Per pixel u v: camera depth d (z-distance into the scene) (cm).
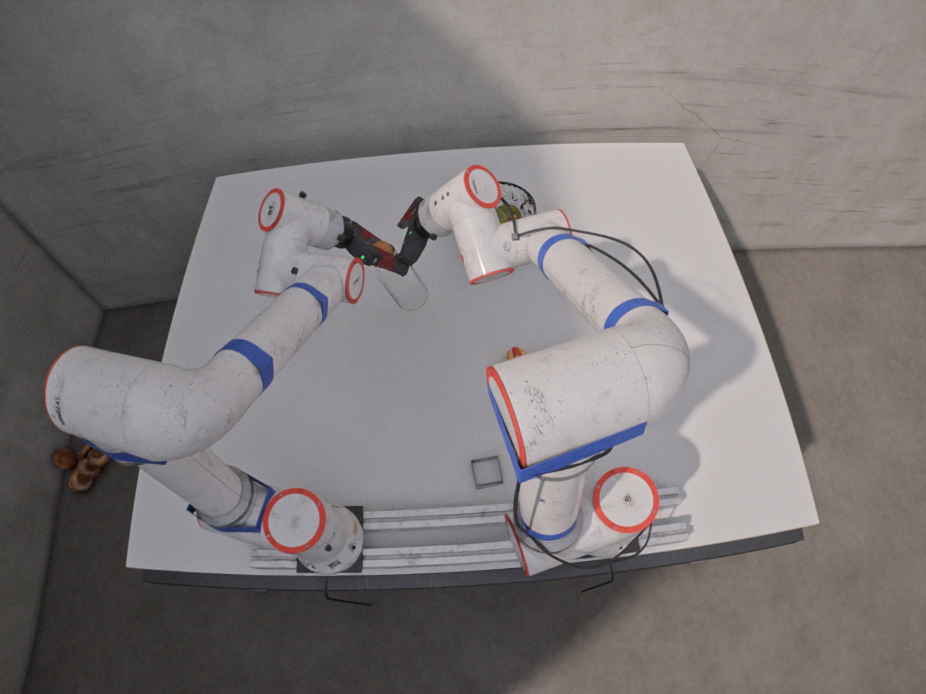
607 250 143.4
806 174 195.7
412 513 105.7
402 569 103.8
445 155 164.8
